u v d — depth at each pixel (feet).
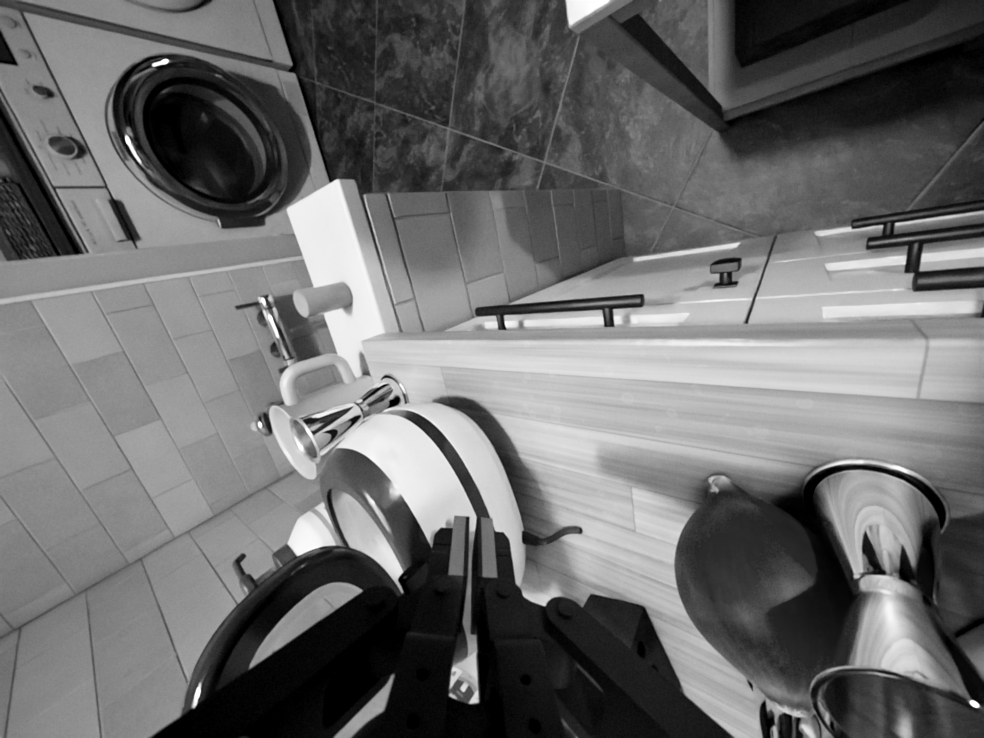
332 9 4.496
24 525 2.696
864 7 1.708
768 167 2.616
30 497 2.709
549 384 0.831
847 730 0.354
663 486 0.747
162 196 4.208
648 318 1.144
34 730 1.952
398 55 4.160
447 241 1.647
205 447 3.523
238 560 1.496
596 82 3.071
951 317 0.741
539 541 0.939
